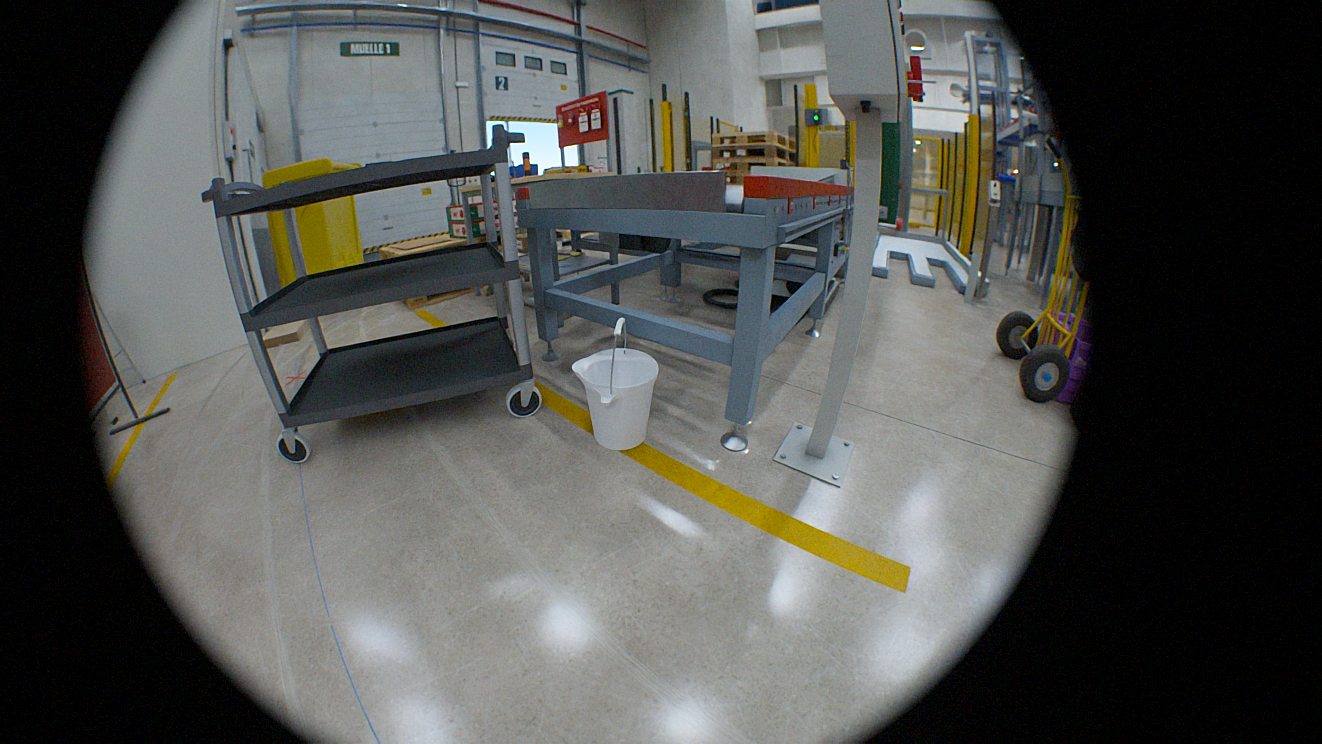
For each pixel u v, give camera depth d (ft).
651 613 1.816
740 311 2.823
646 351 5.440
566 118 7.065
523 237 8.615
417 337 4.905
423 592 1.951
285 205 3.475
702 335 3.225
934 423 2.882
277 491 2.663
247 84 6.854
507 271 3.422
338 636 1.487
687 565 2.133
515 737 1.074
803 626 1.499
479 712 1.199
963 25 14.852
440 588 2.000
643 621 1.768
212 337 5.962
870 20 1.339
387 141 18.856
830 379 2.648
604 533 2.487
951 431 2.679
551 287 5.043
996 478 1.883
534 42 23.627
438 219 22.572
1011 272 8.497
